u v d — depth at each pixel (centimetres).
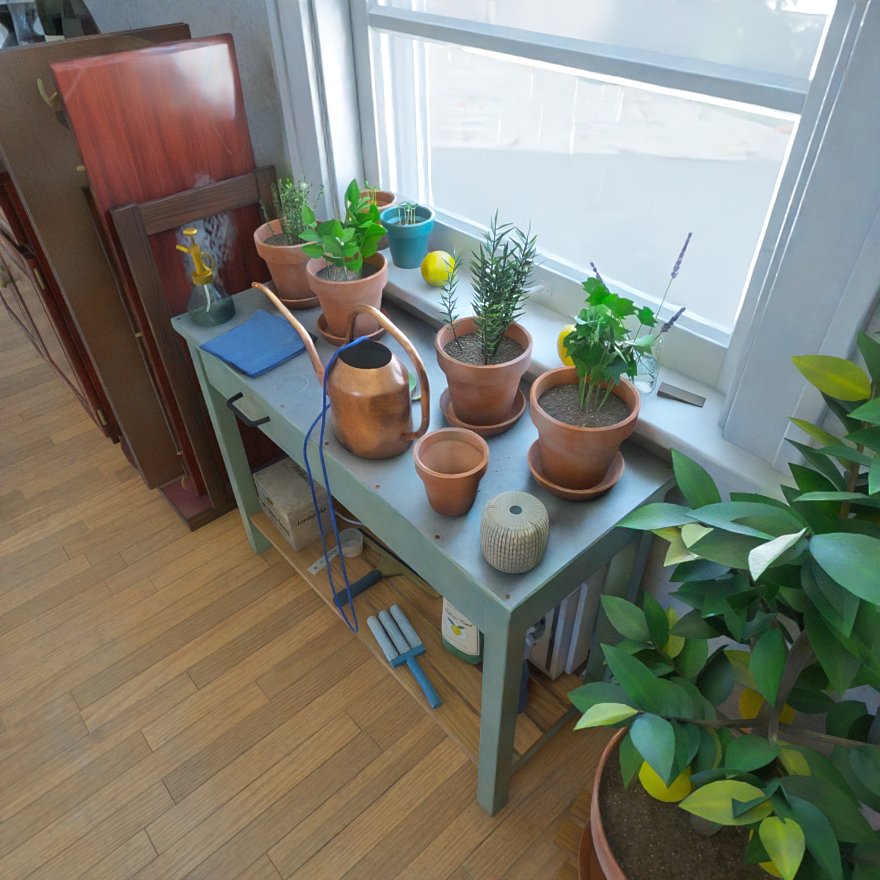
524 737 110.8
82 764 121.7
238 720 127.4
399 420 86.7
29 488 176.4
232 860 109.5
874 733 64.0
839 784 57.8
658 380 92.3
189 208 124.6
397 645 122.4
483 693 90.9
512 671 84.6
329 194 127.4
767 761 57.0
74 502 172.2
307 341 94.1
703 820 82.0
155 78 111.1
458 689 117.4
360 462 89.6
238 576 153.3
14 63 112.5
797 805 53.9
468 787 117.4
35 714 129.1
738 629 54.6
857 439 43.4
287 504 135.4
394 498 84.5
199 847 111.0
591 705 64.5
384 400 83.6
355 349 91.2
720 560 43.3
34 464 183.6
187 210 124.5
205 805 116.0
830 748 94.9
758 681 57.0
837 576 37.9
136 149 114.9
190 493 169.2
